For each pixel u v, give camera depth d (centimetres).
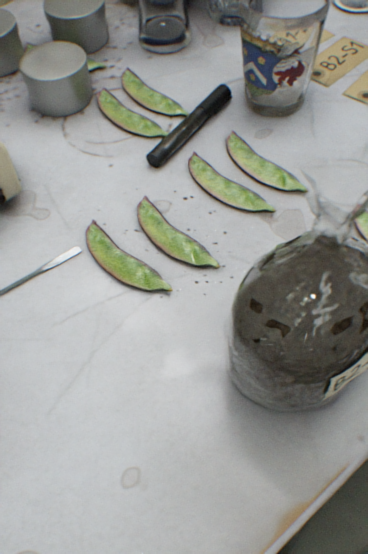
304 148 59.4
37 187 58.5
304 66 56.9
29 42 71.5
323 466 41.3
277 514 39.7
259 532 39.1
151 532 39.5
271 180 56.3
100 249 52.7
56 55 62.4
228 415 43.9
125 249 53.4
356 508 127.5
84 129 63.0
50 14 66.9
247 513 39.8
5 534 40.0
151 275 50.5
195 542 39.0
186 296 50.1
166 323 48.7
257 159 57.7
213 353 46.9
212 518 39.8
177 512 40.1
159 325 48.6
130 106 64.7
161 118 63.2
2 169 52.9
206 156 59.5
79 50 62.7
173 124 62.6
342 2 72.5
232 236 53.5
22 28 74.6
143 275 50.7
